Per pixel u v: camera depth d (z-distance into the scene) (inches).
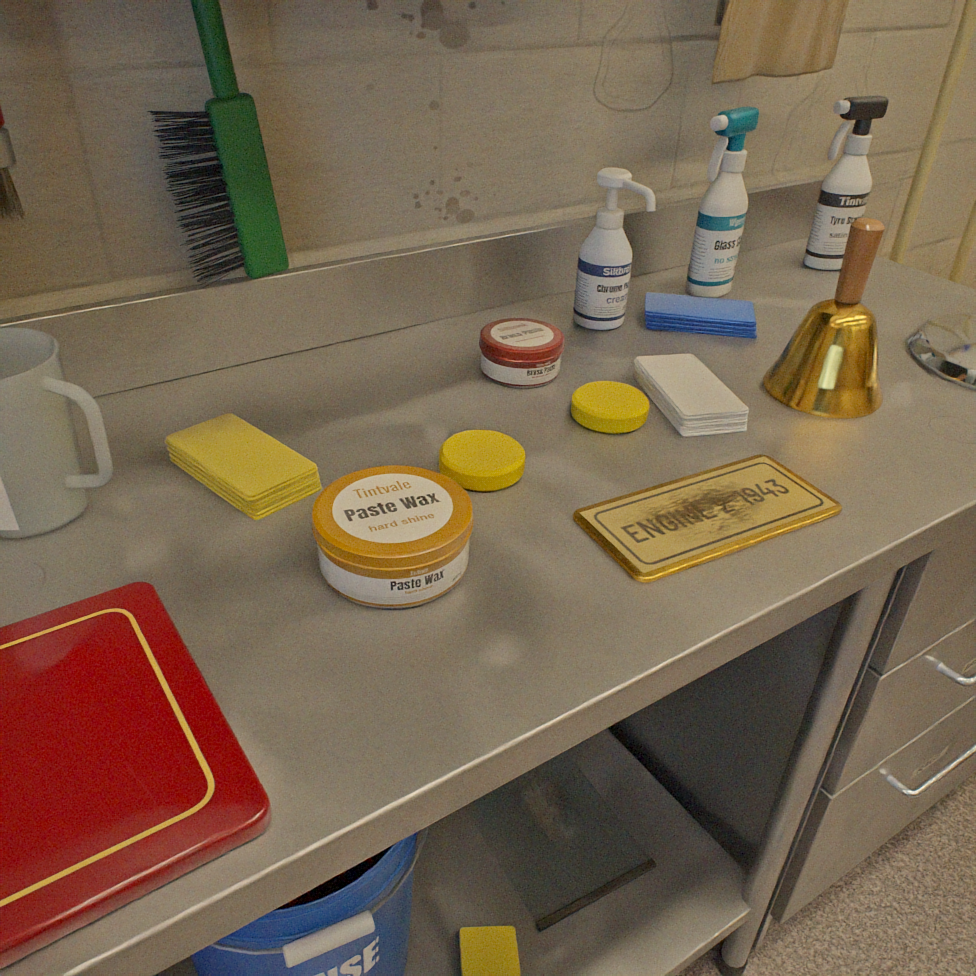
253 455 31.67
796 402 37.89
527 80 42.12
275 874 19.18
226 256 35.54
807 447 35.32
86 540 28.66
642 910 47.54
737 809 50.02
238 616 25.83
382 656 24.64
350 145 38.71
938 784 55.04
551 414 36.96
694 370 38.92
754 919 48.32
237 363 39.82
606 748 56.75
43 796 19.64
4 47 30.01
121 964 17.74
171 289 37.04
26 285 34.06
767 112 52.37
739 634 26.44
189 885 18.71
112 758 20.57
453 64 39.59
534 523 30.28
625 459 34.07
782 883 48.60
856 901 56.28
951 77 56.55
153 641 23.86
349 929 33.60
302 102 36.62
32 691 22.22
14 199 29.91
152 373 37.78
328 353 41.30
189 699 22.17
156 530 29.24
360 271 41.08
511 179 44.38
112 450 33.39
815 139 56.00
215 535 29.11
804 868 46.81
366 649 24.86
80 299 35.46
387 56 37.76
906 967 52.80
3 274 33.42
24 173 32.17
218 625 25.48
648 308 44.97
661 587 27.60
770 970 52.39
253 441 32.51
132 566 27.61
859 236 35.16
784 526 30.22
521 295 47.36
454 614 26.22
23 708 21.75
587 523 29.98
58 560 27.74
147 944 17.89
